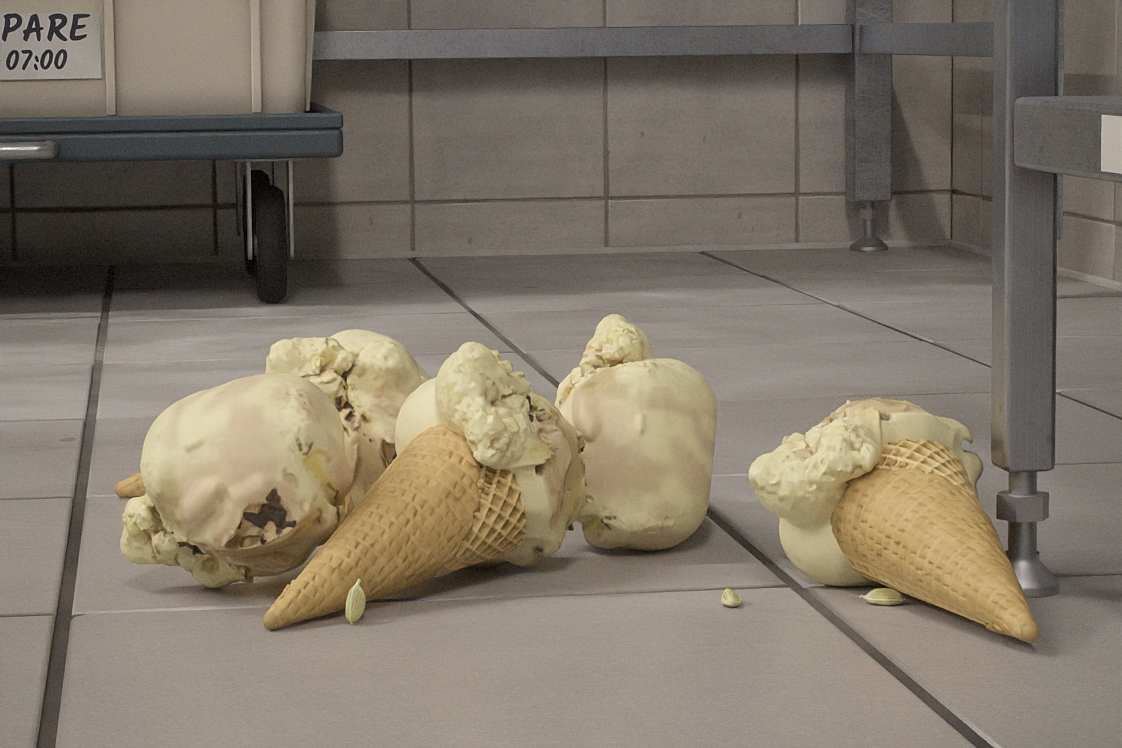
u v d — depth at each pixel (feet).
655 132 9.832
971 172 9.749
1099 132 3.432
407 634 3.663
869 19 9.669
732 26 9.627
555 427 4.022
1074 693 3.297
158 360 6.767
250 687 3.380
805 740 3.100
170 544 3.884
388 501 3.853
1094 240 8.500
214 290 8.585
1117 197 8.287
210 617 3.783
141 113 7.940
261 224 7.997
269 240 7.984
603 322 4.299
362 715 3.237
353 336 4.502
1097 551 4.179
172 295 8.438
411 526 3.836
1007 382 3.821
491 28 9.525
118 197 9.617
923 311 7.696
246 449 3.795
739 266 9.257
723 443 5.310
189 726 3.196
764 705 3.261
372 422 4.407
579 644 3.592
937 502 3.723
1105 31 8.355
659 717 3.210
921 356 6.660
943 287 8.394
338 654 3.551
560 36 9.554
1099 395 5.920
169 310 7.983
